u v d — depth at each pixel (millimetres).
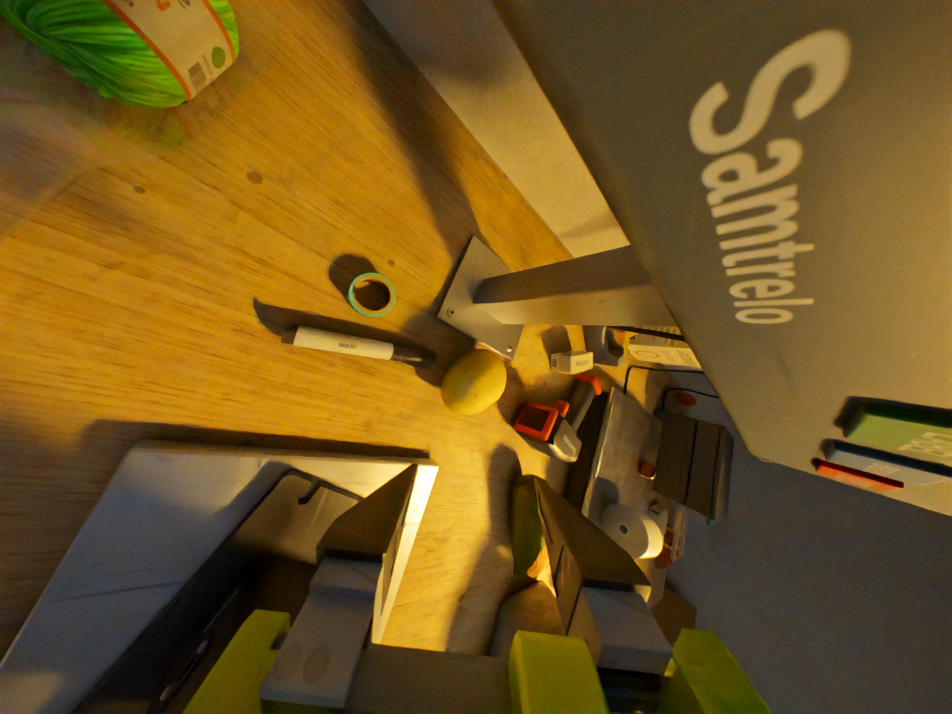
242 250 172
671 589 1320
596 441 420
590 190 303
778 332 51
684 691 68
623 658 73
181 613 143
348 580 80
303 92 191
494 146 297
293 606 148
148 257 147
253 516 161
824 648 970
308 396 199
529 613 319
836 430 89
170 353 154
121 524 135
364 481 212
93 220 136
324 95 199
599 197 308
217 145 164
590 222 349
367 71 219
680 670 69
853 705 892
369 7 218
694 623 1175
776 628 1060
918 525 942
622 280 156
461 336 289
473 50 219
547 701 58
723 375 82
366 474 213
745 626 1115
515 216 339
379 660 69
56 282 129
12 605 124
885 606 924
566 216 355
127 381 144
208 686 65
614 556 95
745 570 1178
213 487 156
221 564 153
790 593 1071
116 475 133
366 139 220
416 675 67
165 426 153
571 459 330
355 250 217
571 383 439
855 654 925
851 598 974
